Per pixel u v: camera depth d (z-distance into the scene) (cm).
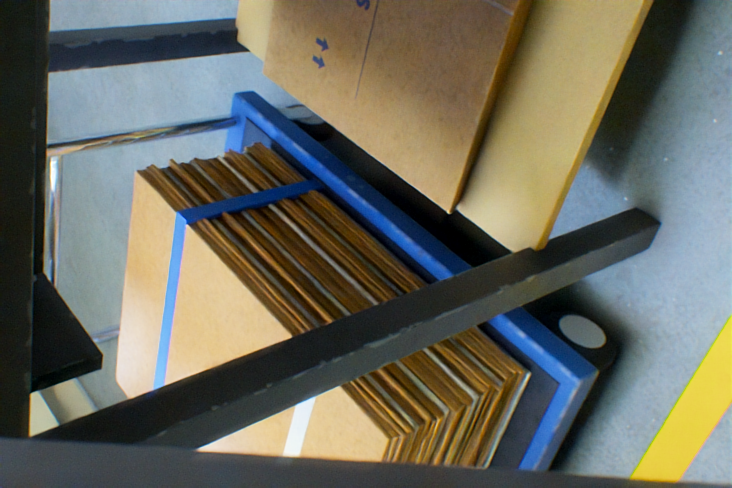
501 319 103.6
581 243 94.1
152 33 116.7
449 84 91.5
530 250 90.6
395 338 74.6
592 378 98.4
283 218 116.9
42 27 53.9
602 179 107.3
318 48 107.3
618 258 99.2
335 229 117.2
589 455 118.4
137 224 122.1
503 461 108.1
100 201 230.8
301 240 113.6
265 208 118.3
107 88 212.3
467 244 127.8
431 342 79.7
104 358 253.3
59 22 226.1
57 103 239.2
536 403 101.6
